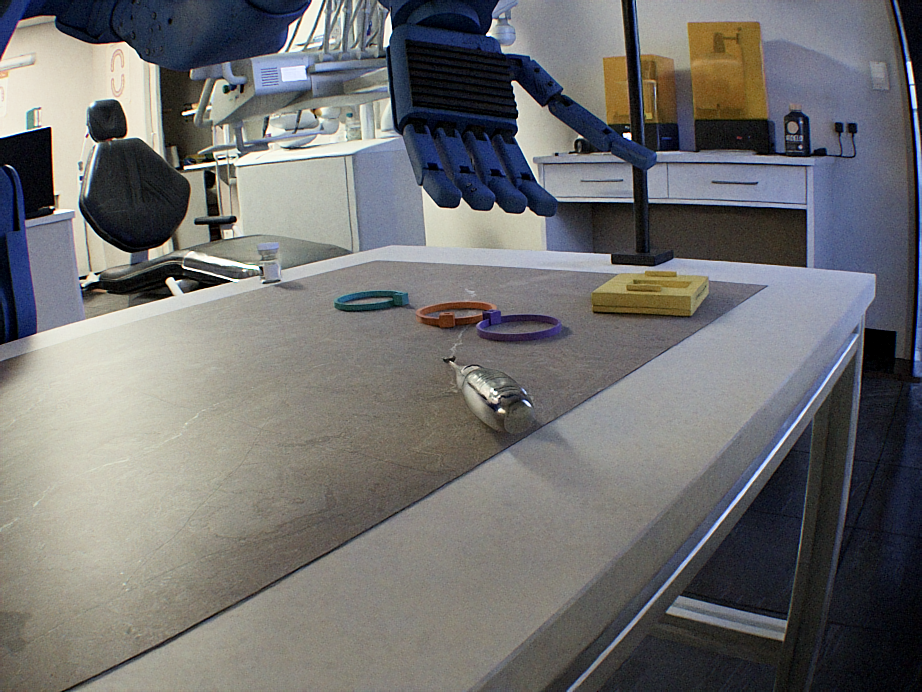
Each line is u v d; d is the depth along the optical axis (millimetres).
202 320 772
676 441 396
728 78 2942
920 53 3746
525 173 473
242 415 476
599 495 343
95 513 343
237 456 410
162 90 6445
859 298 715
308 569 295
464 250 1136
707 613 1031
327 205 3204
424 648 242
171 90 6525
